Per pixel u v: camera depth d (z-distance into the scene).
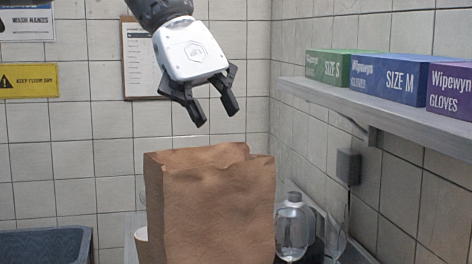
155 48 0.768
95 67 1.812
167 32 0.749
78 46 1.785
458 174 0.837
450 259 0.864
